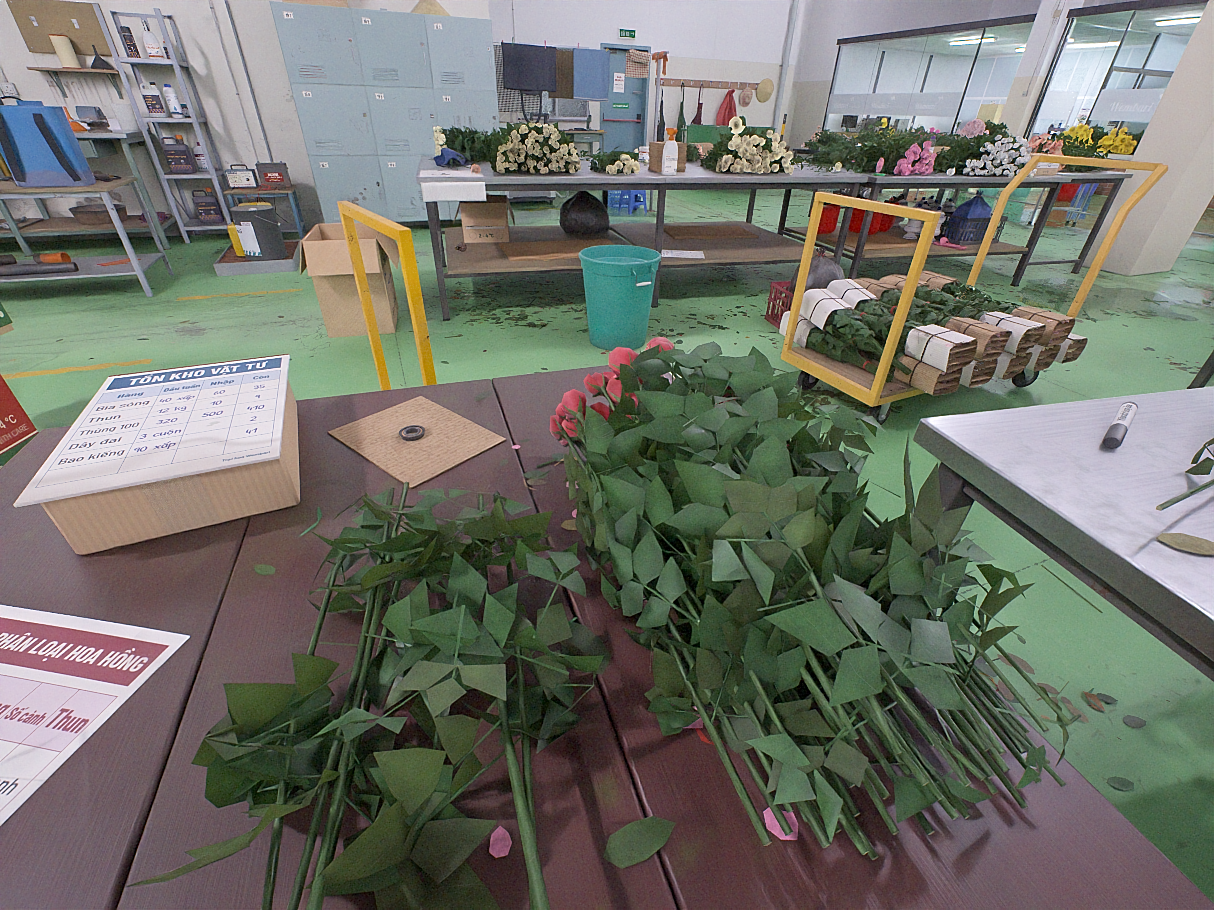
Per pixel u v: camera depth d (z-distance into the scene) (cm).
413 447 71.5
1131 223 464.9
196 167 500.1
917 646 37.9
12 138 303.9
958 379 212.2
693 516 42.5
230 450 55.9
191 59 463.0
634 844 33.5
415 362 278.3
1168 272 492.1
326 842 27.9
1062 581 156.4
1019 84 1087.7
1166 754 114.4
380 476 66.2
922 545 43.7
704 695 40.6
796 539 38.5
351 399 83.2
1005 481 59.0
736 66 1052.5
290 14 440.6
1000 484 59.6
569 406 64.4
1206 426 69.8
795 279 325.0
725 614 37.8
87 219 450.6
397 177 527.1
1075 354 242.9
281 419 61.6
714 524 42.2
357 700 35.2
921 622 39.1
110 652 44.2
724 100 1066.7
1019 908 31.4
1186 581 45.9
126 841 33.1
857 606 35.8
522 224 614.1
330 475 66.1
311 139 487.0
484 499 62.9
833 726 36.5
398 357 283.3
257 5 461.4
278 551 54.8
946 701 36.0
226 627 46.7
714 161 356.6
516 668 40.1
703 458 48.7
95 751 37.6
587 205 407.7
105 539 53.4
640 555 43.4
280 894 31.1
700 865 32.8
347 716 31.5
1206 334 347.3
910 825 35.0
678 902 31.5
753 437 54.6
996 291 422.5
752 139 335.2
